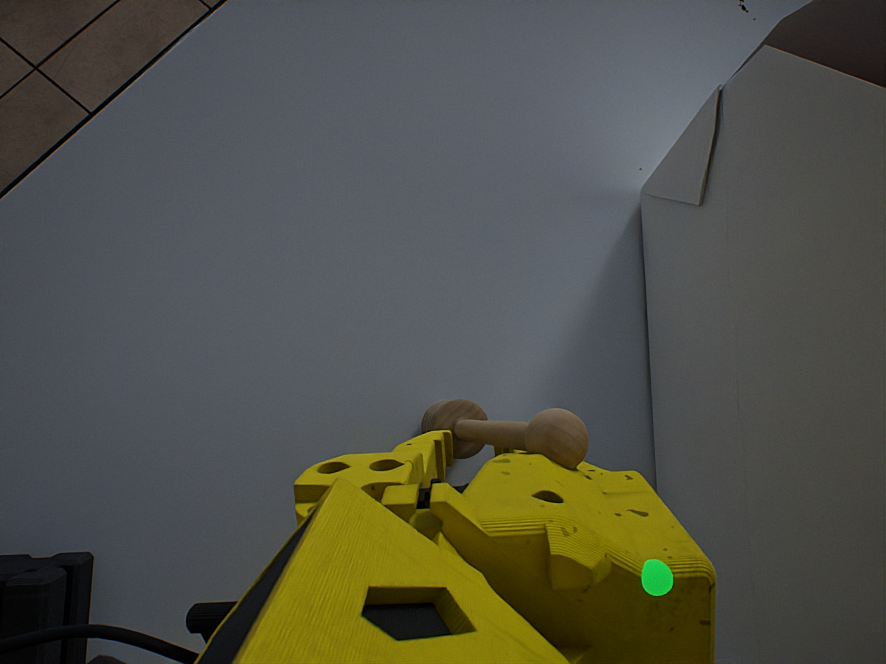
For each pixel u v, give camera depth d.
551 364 0.217
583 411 0.217
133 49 0.966
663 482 0.210
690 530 0.189
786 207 0.141
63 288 0.184
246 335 0.194
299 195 0.205
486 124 0.225
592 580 0.070
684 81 0.249
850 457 0.120
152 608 0.177
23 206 0.185
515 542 0.073
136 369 0.185
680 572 0.074
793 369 0.138
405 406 0.202
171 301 0.191
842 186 0.122
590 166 0.232
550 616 0.075
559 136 0.231
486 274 0.216
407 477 0.092
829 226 0.126
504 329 0.214
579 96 0.236
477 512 0.077
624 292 0.228
